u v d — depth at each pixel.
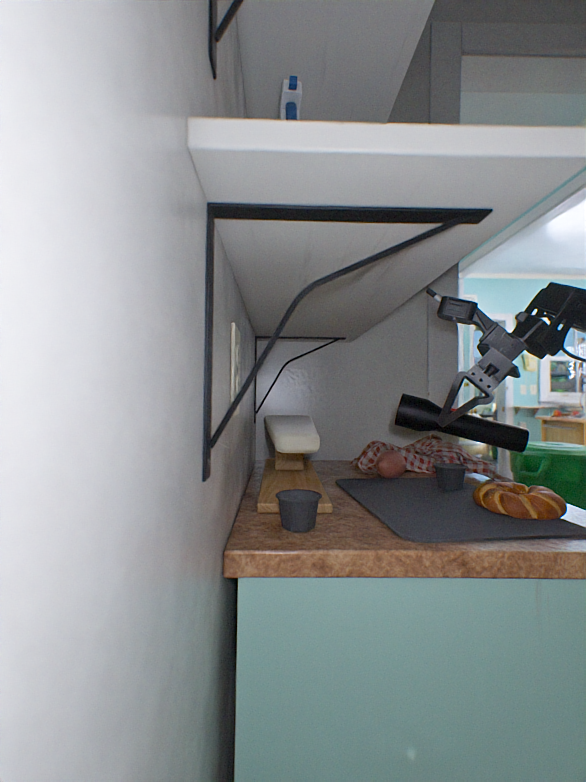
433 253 0.419
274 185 0.288
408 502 0.623
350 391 1.088
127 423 0.154
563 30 1.117
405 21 0.504
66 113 0.109
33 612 0.097
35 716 0.099
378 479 0.797
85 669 0.124
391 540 0.466
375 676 0.437
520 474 2.768
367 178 0.278
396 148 0.249
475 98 2.020
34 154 0.095
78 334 0.116
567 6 1.136
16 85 0.089
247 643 0.434
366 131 0.249
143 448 0.173
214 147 0.247
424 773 0.436
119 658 0.150
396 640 0.439
